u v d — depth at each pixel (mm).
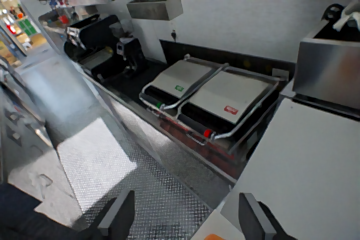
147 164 1919
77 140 2500
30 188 1030
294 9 637
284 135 487
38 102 3704
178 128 921
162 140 1213
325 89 441
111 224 88
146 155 2010
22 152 1282
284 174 456
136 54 1375
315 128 455
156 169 1846
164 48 1382
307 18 626
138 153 2060
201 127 629
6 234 919
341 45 367
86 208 1722
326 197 398
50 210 1176
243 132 632
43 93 3976
